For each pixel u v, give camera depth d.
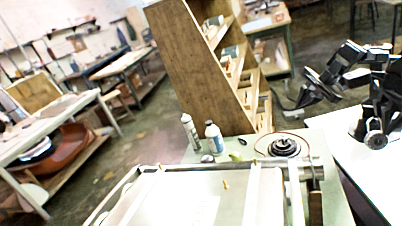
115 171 2.758
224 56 1.611
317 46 4.161
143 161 2.751
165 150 2.805
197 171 0.586
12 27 4.500
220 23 1.513
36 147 3.604
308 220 0.705
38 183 2.522
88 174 2.898
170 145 2.867
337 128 1.157
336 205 0.717
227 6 1.770
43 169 2.534
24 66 4.623
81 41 6.028
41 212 2.296
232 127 1.243
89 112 5.211
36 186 2.380
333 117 1.240
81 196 2.541
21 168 2.476
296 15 6.965
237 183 0.496
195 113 1.258
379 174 0.865
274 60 3.773
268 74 3.408
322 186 0.791
